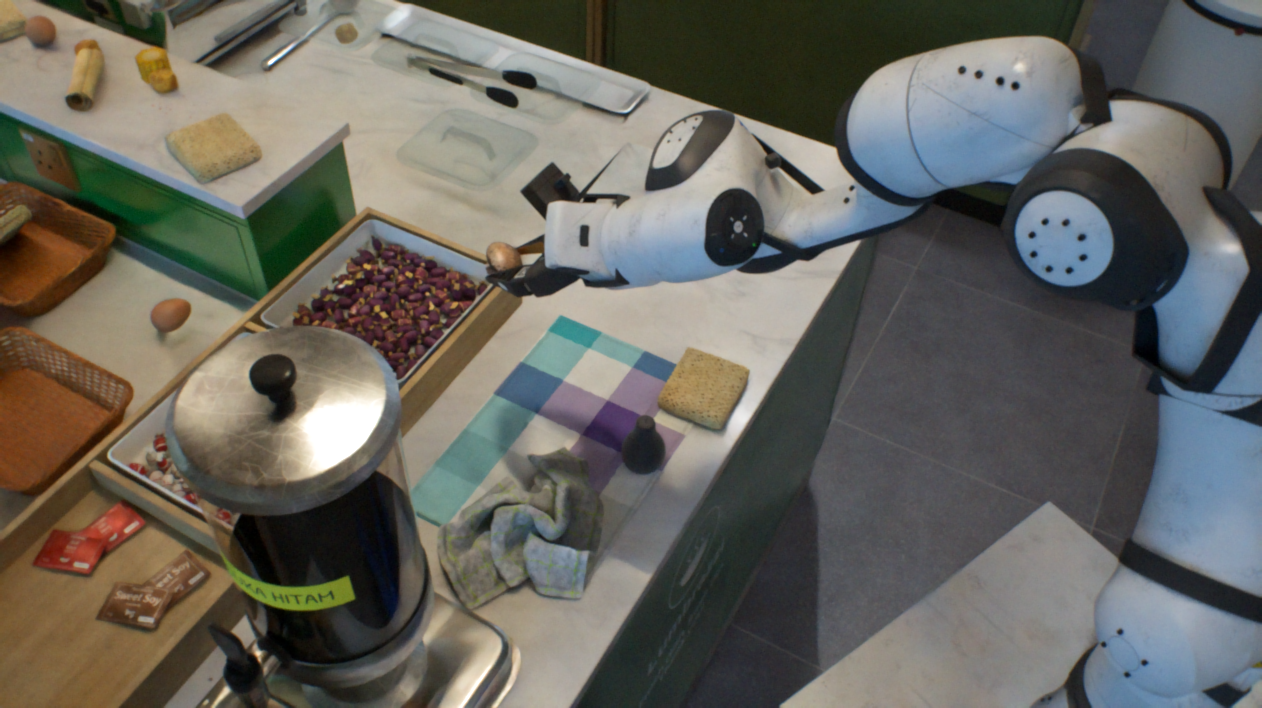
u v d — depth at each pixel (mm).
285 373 784
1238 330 707
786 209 1055
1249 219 715
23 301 1467
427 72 1733
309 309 1491
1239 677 880
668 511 1325
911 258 2886
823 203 1028
